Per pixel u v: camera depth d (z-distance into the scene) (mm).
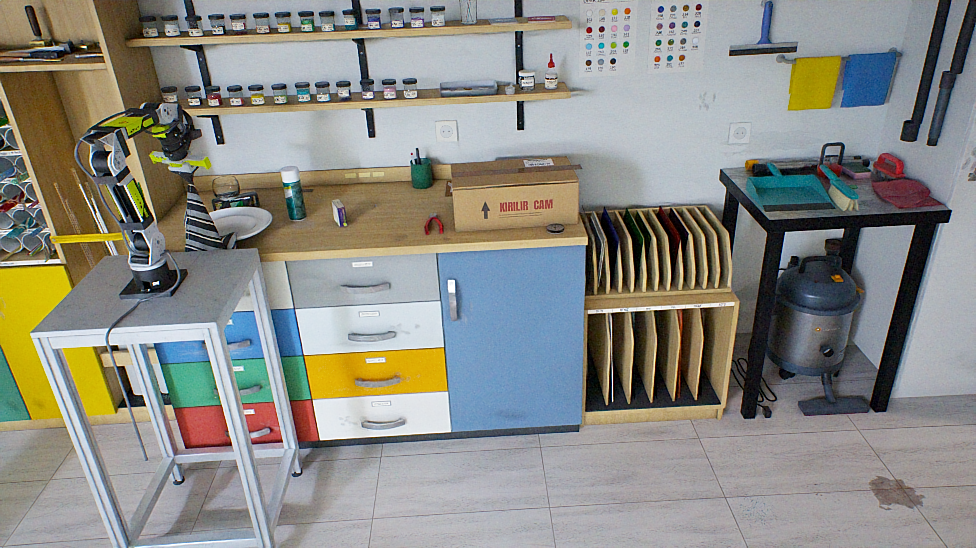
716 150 2939
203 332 1945
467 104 2806
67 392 2014
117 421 3053
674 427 2898
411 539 2450
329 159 2883
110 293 2098
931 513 2479
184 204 2772
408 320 2537
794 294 2963
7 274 2666
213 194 2855
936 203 2554
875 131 2934
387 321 2535
